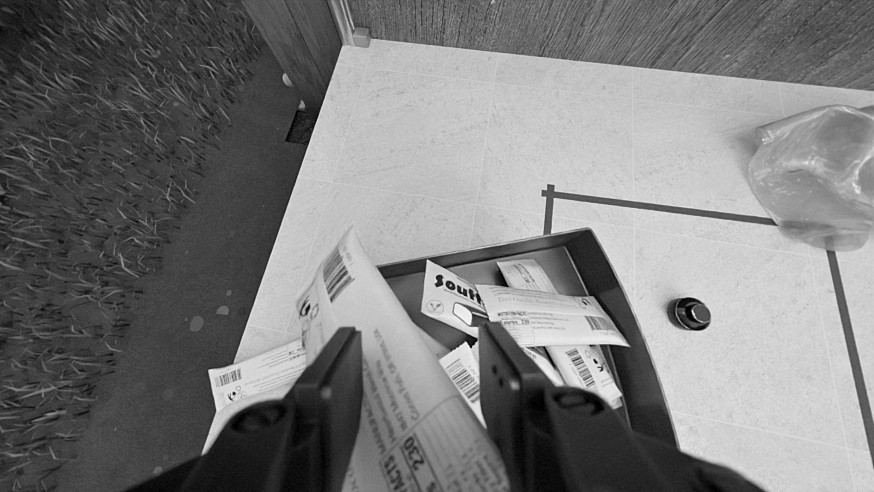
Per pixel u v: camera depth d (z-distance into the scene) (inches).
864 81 22.86
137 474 41.83
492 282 14.71
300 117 59.59
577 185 22.06
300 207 22.36
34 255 51.99
